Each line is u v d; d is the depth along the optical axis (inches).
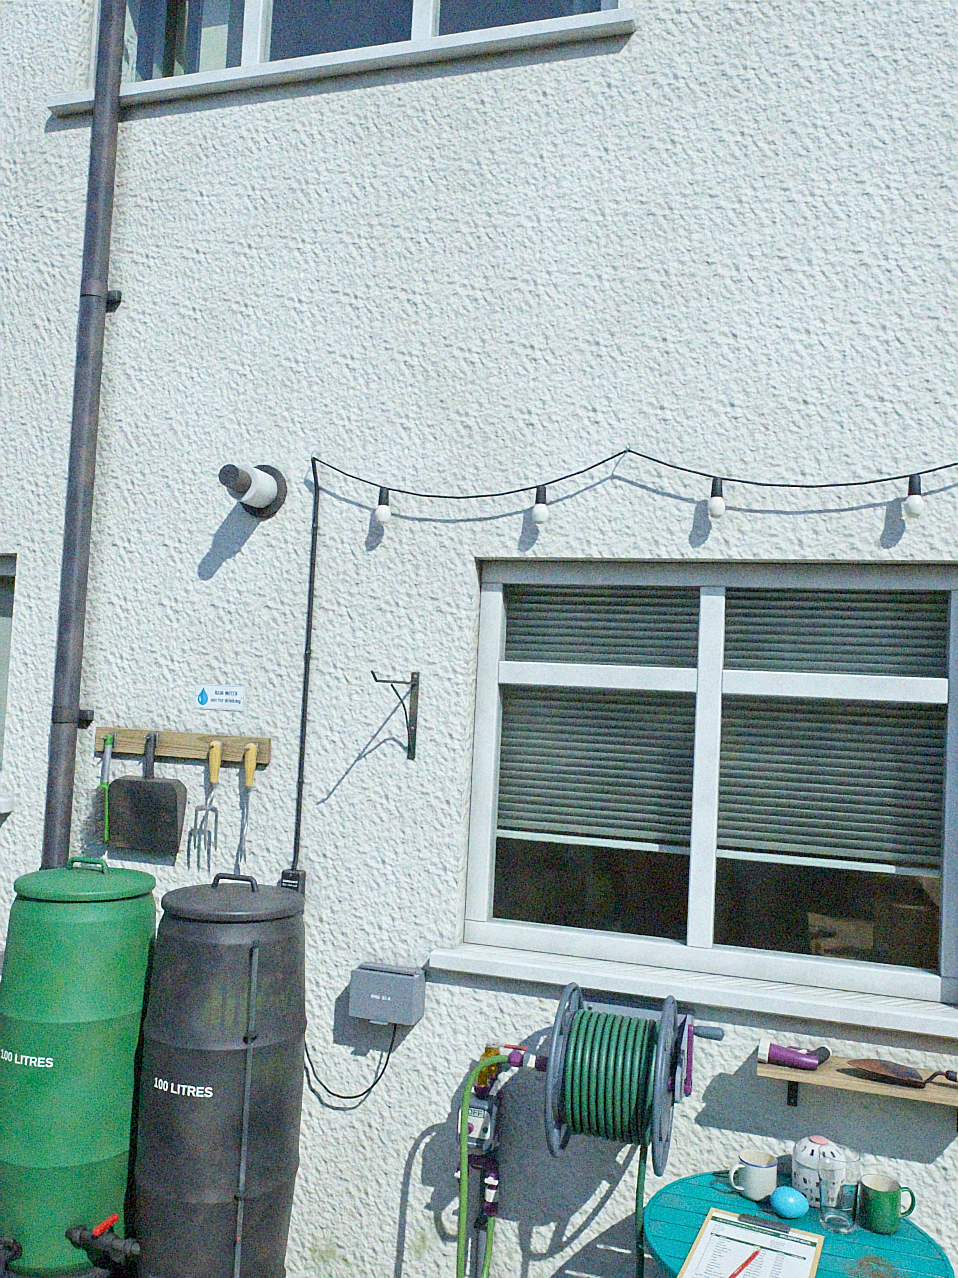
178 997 93.43
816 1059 87.84
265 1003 94.40
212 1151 91.84
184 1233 91.75
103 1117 98.94
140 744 114.73
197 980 93.06
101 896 99.76
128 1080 101.02
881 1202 82.49
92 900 99.38
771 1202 84.67
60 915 98.67
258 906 95.68
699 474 97.10
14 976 99.11
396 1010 100.95
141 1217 94.53
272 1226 95.18
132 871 108.55
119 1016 99.97
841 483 93.25
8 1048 98.40
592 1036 86.98
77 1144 97.59
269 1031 94.49
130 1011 101.05
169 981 94.20
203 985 92.93
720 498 96.08
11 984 99.24
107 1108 99.18
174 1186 92.00
